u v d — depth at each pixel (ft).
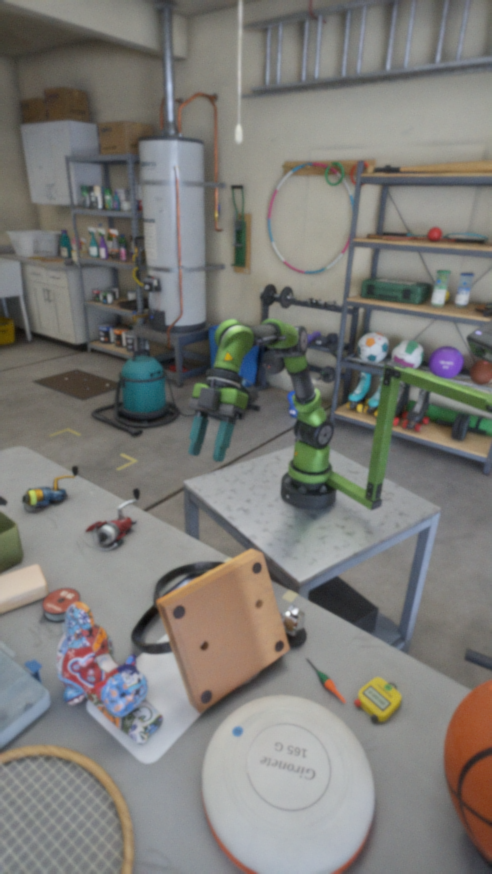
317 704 2.749
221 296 14.999
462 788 2.004
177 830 2.285
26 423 12.042
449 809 2.397
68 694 2.814
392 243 9.989
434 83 9.904
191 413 12.880
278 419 12.683
